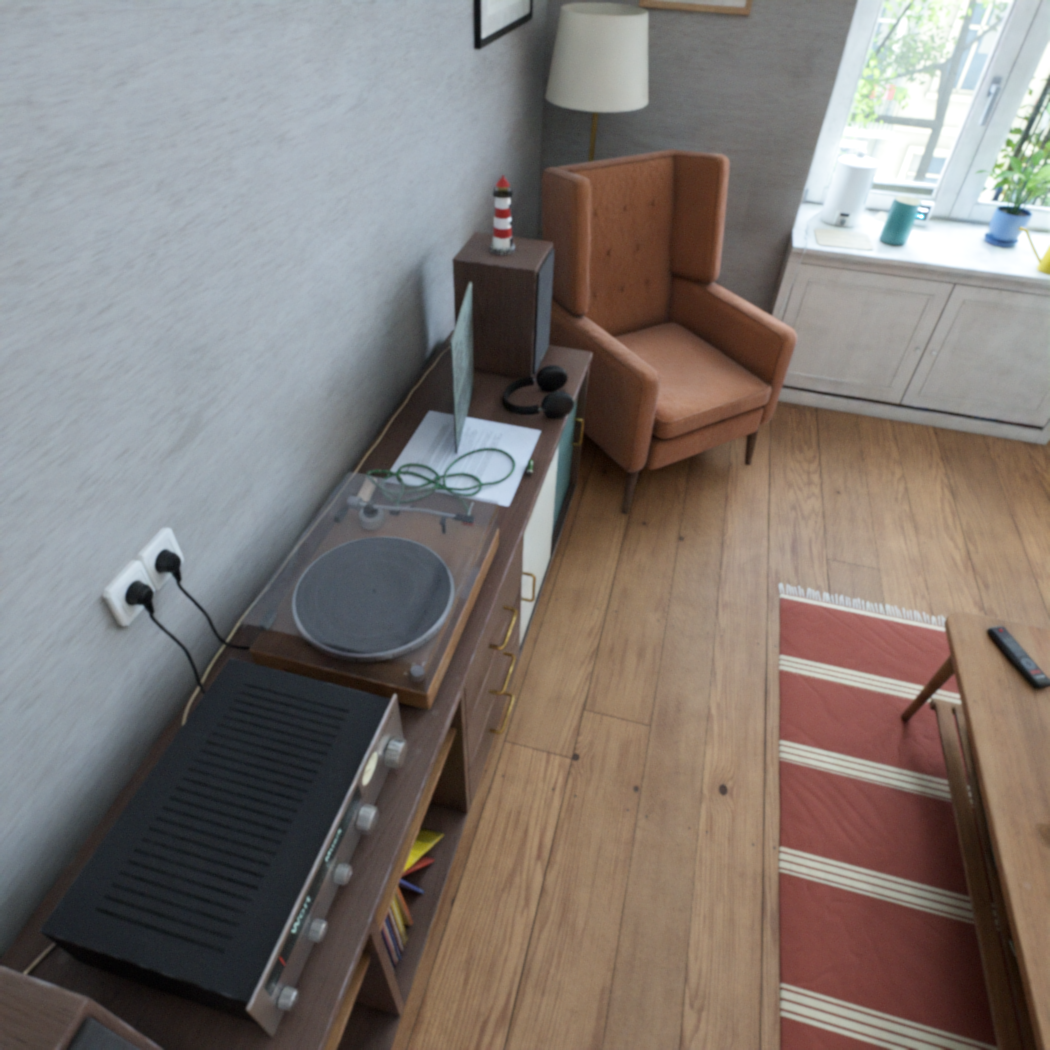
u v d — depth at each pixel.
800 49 2.571
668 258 2.864
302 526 1.599
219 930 0.864
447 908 1.676
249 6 1.094
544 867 1.751
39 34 0.778
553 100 2.552
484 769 1.935
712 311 2.785
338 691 1.116
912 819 1.863
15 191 0.787
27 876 1.004
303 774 1.013
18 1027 0.628
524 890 1.711
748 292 3.194
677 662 2.217
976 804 1.750
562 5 2.668
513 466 1.749
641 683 2.156
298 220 1.341
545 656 2.218
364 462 1.754
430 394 1.986
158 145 0.973
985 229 3.042
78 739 1.048
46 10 0.780
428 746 1.198
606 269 2.731
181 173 1.025
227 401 1.237
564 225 2.428
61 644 0.980
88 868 0.911
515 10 2.287
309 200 1.364
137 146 0.938
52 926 0.861
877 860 1.783
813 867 1.765
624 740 2.013
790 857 1.782
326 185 1.413
